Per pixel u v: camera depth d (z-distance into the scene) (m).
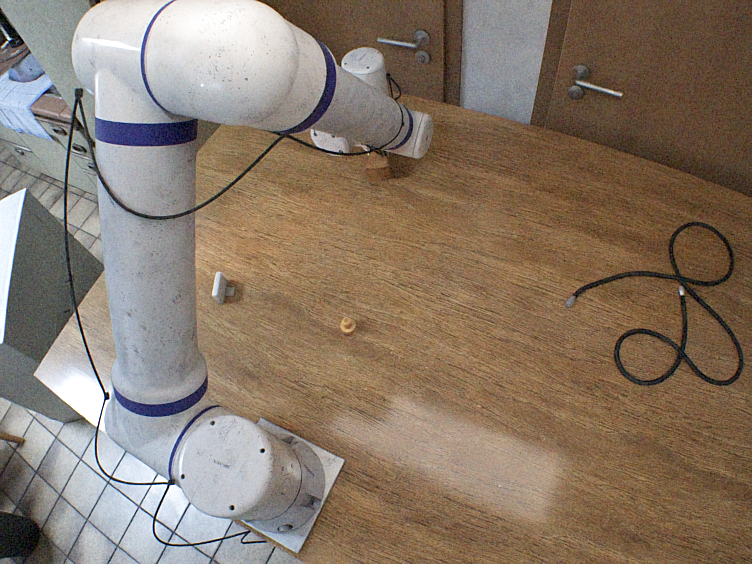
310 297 1.103
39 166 2.543
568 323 0.996
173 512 1.695
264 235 1.213
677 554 0.724
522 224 1.142
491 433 0.899
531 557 0.769
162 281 0.574
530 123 1.459
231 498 0.611
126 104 0.456
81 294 1.923
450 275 1.091
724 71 0.963
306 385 0.993
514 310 1.028
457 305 1.050
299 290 1.116
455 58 1.379
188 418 0.688
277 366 1.023
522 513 0.813
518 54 1.280
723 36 0.895
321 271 1.136
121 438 0.705
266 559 1.580
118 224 0.522
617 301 1.008
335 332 1.050
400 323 1.043
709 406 0.857
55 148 2.106
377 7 1.317
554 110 1.351
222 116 0.432
